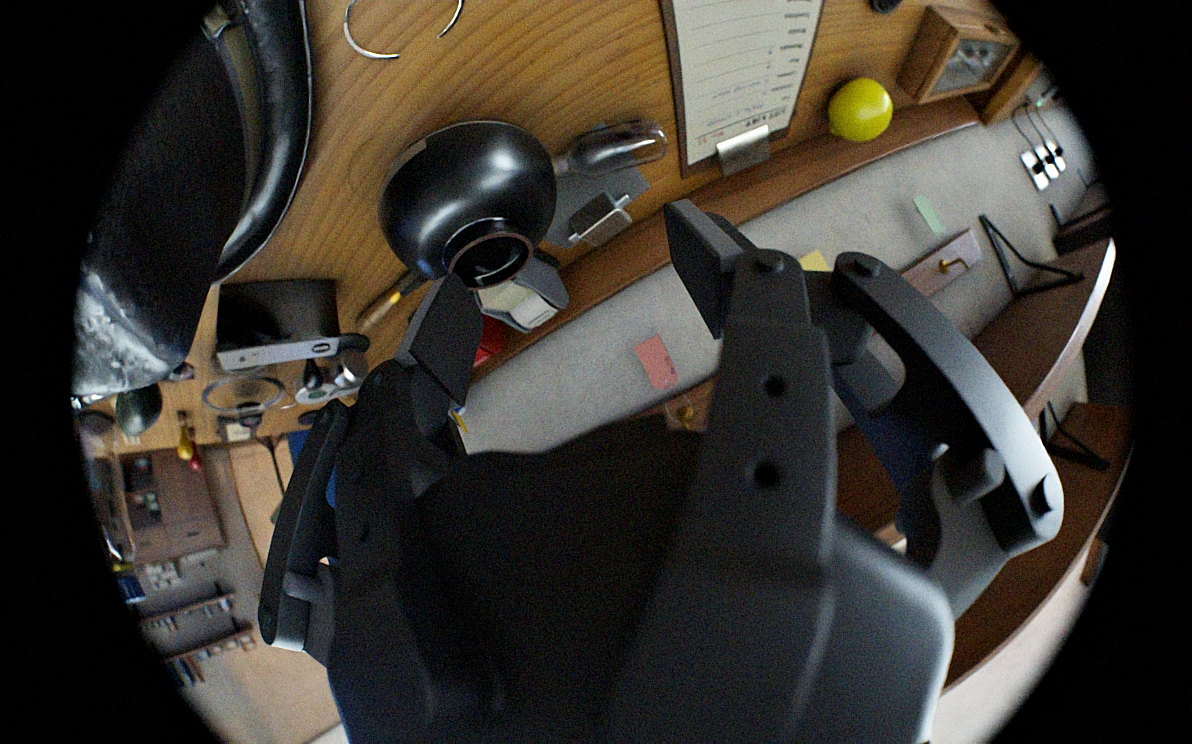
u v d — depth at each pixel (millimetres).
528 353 459
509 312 333
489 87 134
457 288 86
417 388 61
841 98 193
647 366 355
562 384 441
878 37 108
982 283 225
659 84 177
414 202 130
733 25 122
